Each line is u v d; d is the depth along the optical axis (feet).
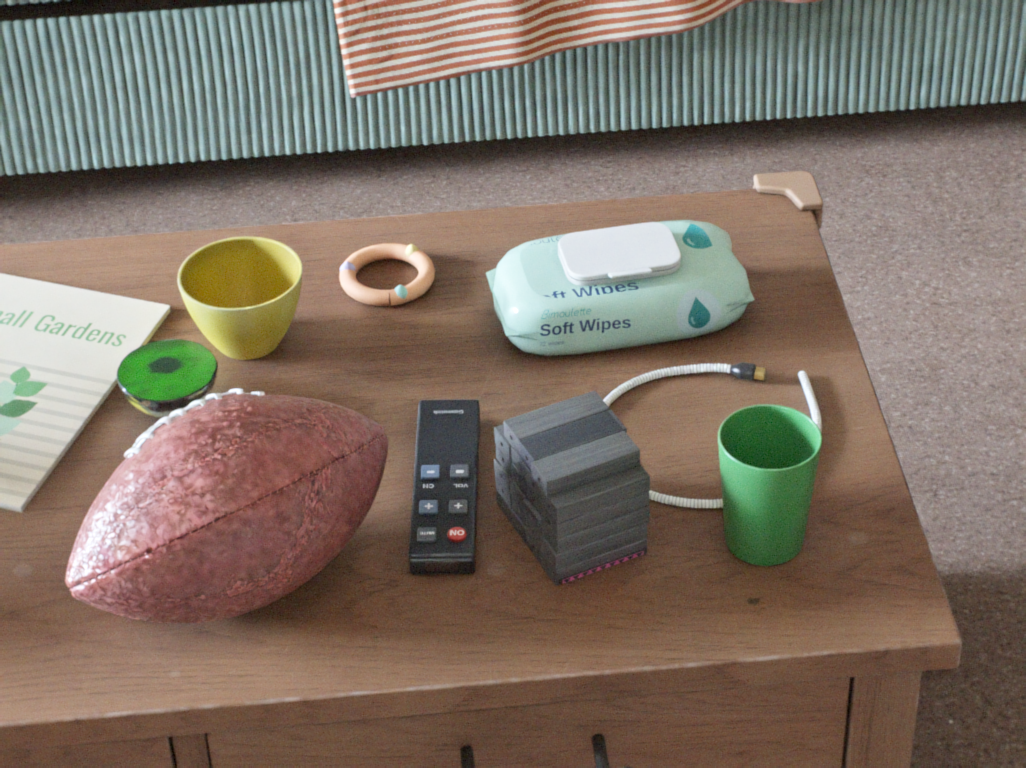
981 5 9.128
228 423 5.210
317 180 9.508
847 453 5.819
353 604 5.441
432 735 5.429
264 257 6.245
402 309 6.343
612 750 5.520
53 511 5.728
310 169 9.574
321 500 5.223
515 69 9.105
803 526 5.473
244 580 5.147
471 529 5.533
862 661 5.303
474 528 5.542
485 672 5.256
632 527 5.471
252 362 6.175
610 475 5.400
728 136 9.685
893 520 5.620
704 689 5.314
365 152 9.664
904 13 9.121
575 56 9.103
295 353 6.201
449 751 5.469
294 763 5.445
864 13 9.098
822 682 5.440
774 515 5.380
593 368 6.116
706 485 5.738
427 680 5.242
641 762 5.557
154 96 9.031
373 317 6.318
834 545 5.556
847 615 5.369
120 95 9.015
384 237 6.614
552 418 5.491
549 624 5.372
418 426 5.843
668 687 5.297
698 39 9.098
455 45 8.833
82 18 8.809
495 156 9.613
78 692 5.241
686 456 5.827
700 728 5.501
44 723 5.181
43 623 5.419
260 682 5.251
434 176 9.508
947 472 7.981
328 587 5.489
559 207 6.709
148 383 5.906
